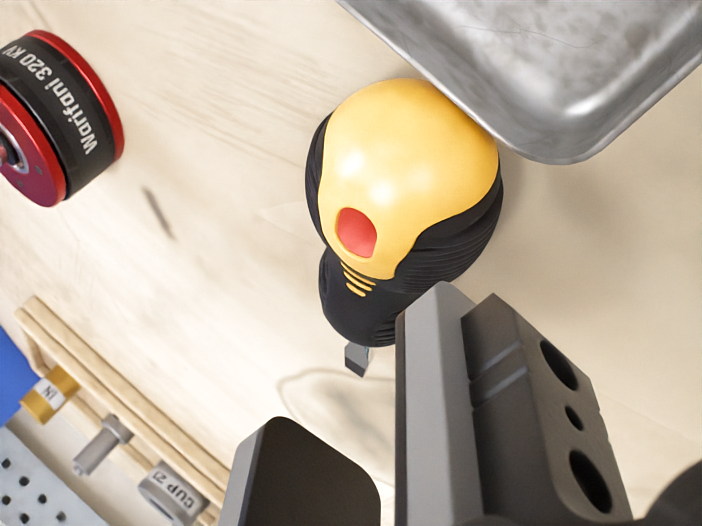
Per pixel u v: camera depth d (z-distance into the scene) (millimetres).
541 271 139
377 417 230
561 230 129
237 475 91
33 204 306
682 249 114
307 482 93
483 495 58
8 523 611
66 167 193
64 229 301
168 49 167
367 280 129
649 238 117
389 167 105
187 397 351
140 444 453
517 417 62
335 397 237
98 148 201
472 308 86
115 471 688
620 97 100
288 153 165
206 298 251
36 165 193
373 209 107
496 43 109
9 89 188
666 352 132
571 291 138
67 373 439
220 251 220
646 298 127
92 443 424
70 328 411
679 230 112
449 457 59
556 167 120
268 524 83
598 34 98
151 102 187
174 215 223
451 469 58
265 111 160
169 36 163
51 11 188
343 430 255
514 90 110
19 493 627
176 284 260
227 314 249
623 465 165
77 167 197
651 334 132
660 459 154
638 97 91
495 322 74
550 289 141
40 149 185
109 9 170
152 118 192
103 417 474
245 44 149
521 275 144
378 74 132
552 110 109
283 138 162
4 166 212
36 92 184
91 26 181
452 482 57
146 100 188
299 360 237
